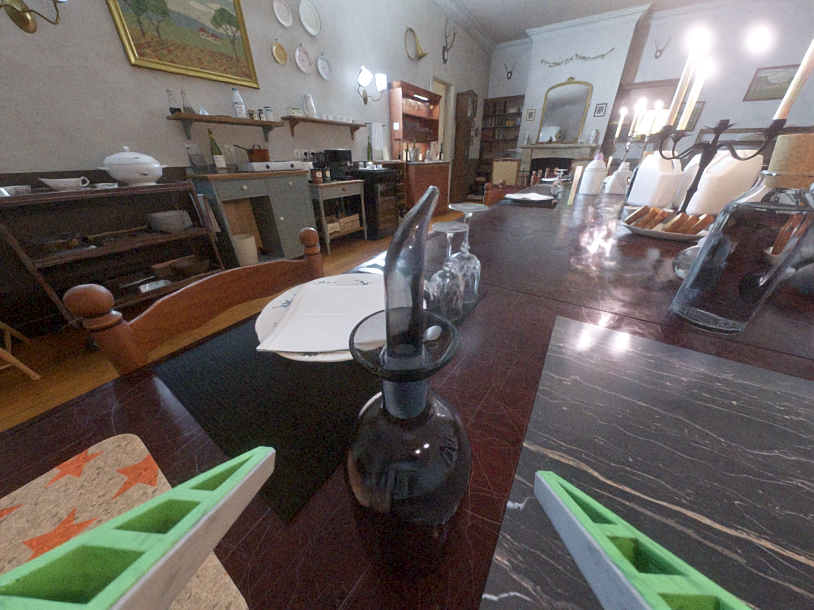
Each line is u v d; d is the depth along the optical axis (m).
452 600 0.159
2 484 0.216
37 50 1.418
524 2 4.410
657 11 4.656
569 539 0.065
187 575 0.050
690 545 0.178
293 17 2.470
